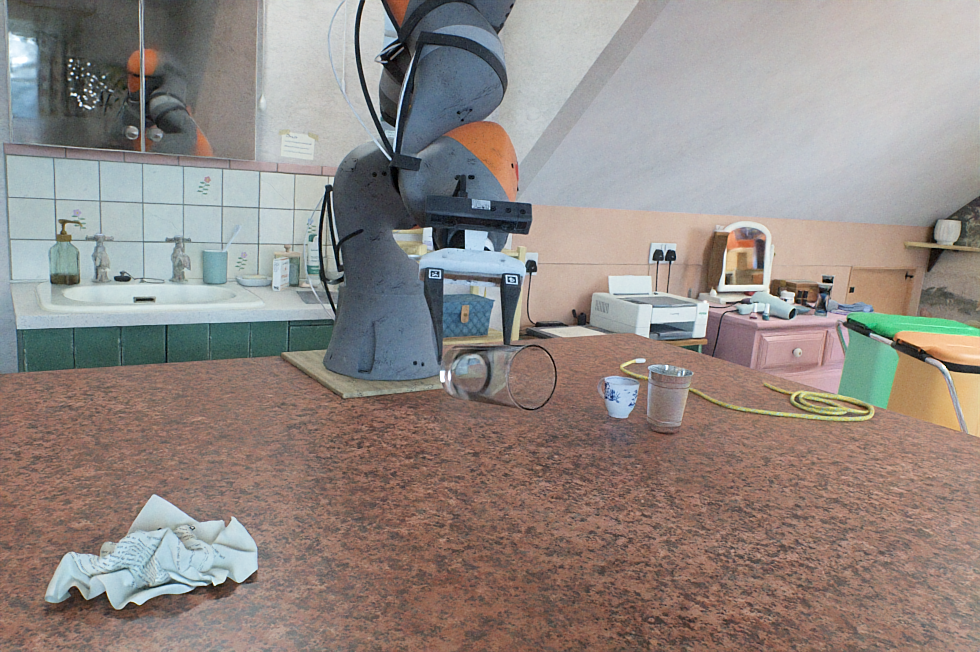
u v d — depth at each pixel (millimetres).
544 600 791
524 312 3213
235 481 1014
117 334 1973
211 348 2103
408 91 1080
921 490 1180
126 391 1342
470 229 935
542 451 1215
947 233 4450
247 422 1238
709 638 747
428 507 984
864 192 3939
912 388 2378
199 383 1421
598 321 3216
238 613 726
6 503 904
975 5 2817
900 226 4472
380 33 2646
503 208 923
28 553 800
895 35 2834
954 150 3818
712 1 2398
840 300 4324
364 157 1451
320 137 2616
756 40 2626
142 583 748
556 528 954
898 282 4636
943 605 845
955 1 2761
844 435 1424
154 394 1338
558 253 3239
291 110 2547
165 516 846
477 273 959
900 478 1225
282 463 1085
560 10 2615
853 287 4410
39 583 748
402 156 1052
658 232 3506
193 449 1110
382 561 842
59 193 2247
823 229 4113
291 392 1412
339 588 782
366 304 1500
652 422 1351
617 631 747
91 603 723
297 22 2497
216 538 847
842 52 2831
